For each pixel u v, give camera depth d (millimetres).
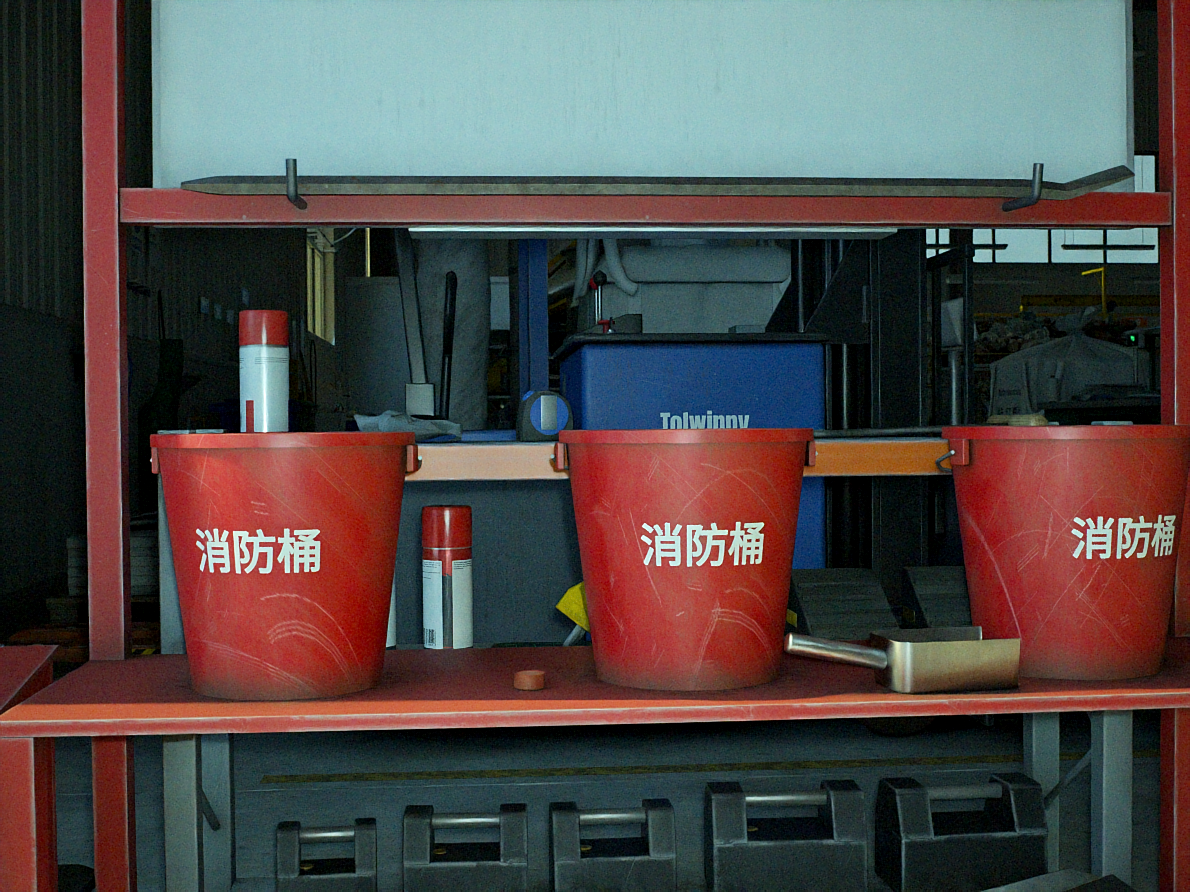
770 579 1507
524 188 1692
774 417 3447
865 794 2959
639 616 1492
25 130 5821
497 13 1778
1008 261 25422
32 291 5947
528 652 1748
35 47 6001
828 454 1830
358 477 1463
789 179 1719
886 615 1937
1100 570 1506
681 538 1467
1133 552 1508
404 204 1736
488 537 3398
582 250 6488
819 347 3455
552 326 9255
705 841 2008
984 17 1826
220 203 1719
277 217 1725
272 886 2008
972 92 1826
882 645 1486
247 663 1451
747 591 1489
